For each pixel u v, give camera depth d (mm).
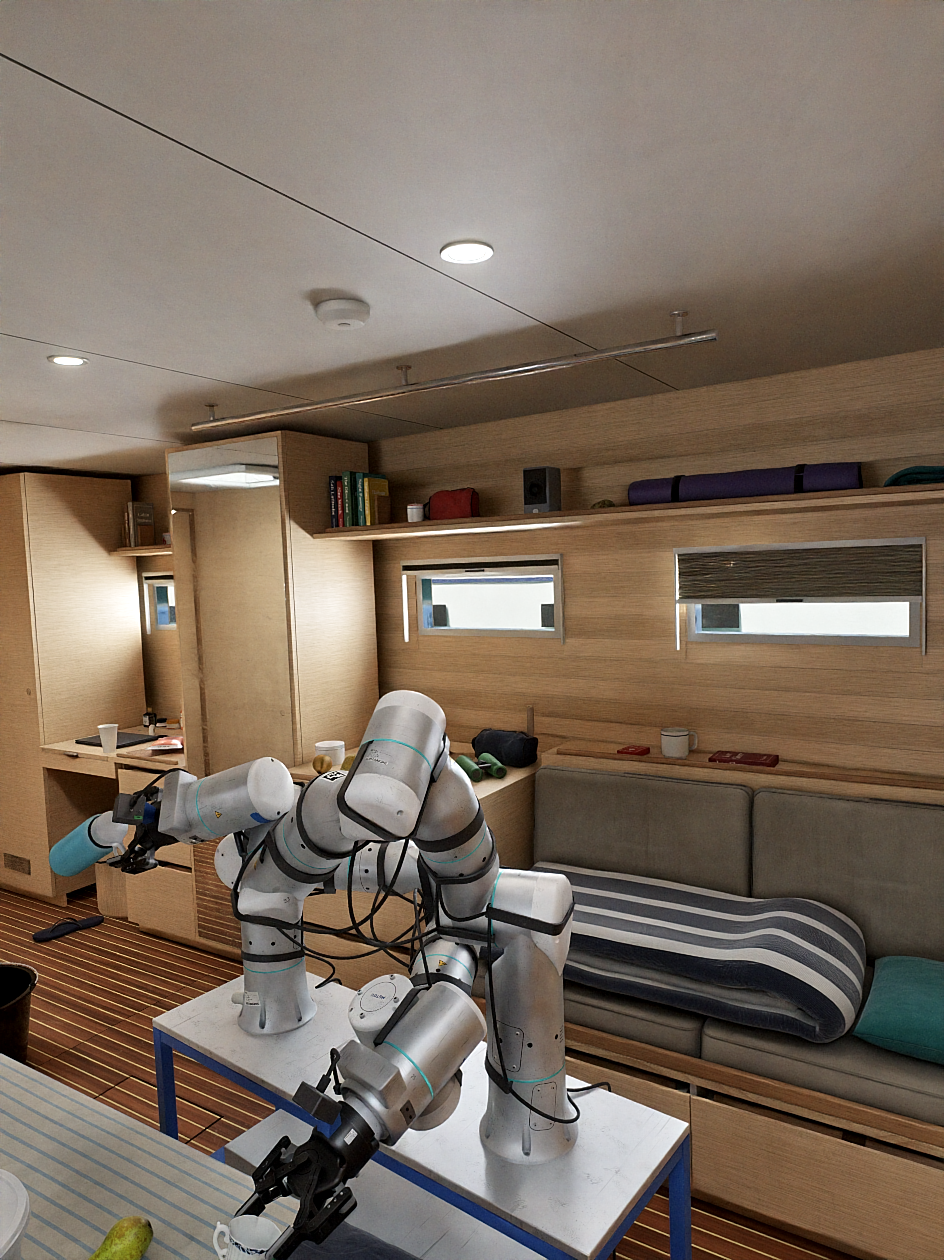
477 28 814
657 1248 1820
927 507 2200
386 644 3397
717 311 1774
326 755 2799
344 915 2670
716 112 983
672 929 2045
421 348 1983
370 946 2628
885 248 1443
